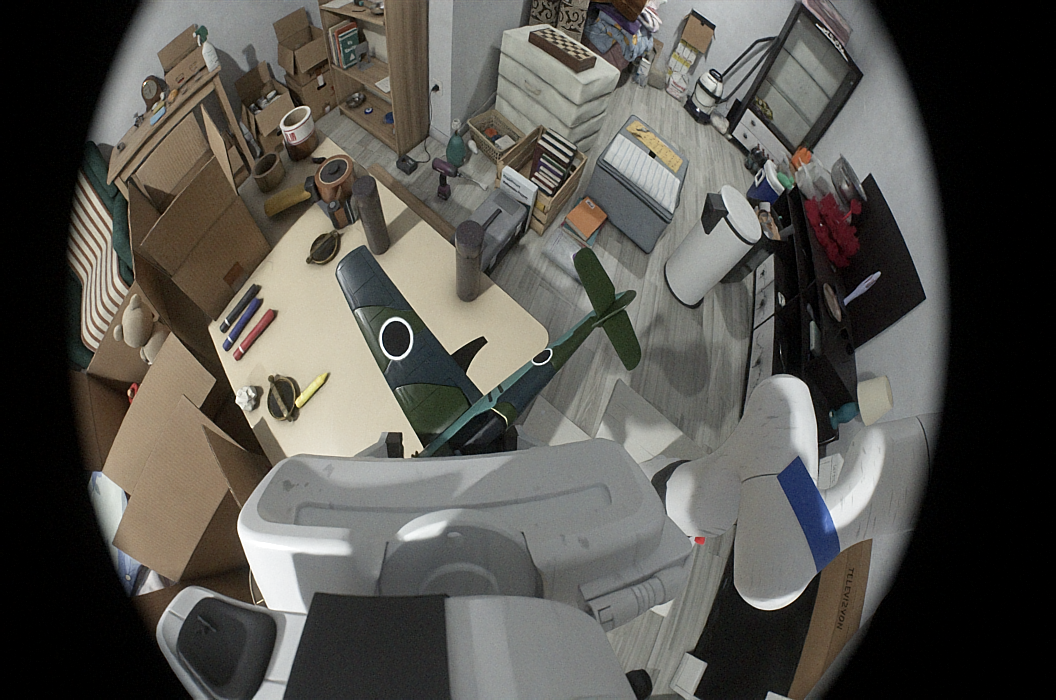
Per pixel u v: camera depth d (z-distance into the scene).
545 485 0.126
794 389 0.252
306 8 1.483
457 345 0.555
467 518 0.088
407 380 0.189
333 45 1.430
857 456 0.153
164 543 0.254
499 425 0.171
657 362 1.446
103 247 0.647
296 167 0.677
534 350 0.574
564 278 1.557
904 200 0.704
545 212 1.521
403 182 1.664
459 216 1.616
